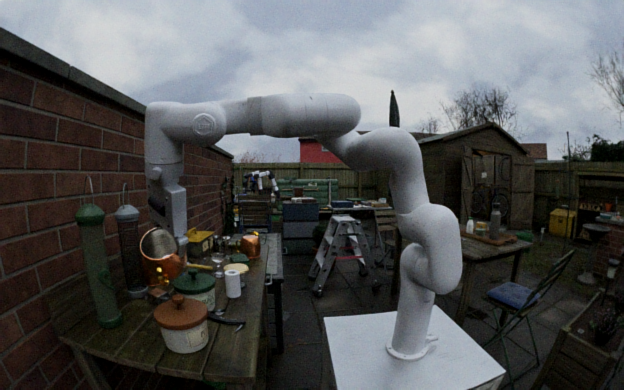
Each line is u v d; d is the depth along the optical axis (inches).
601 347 10.05
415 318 20.36
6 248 9.21
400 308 21.79
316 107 16.30
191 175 63.60
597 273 52.66
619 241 39.97
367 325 28.14
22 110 10.45
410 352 20.61
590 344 11.91
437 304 77.66
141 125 35.23
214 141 14.73
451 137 166.45
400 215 20.38
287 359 54.92
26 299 10.56
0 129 8.07
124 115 29.73
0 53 5.27
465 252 49.11
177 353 15.35
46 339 11.58
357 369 20.04
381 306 81.76
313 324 72.51
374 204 146.49
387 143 17.21
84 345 12.75
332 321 29.68
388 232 208.42
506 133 172.82
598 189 96.20
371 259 94.31
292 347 60.22
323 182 283.24
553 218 143.68
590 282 50.74
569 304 47.87
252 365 15.21
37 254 13.30
